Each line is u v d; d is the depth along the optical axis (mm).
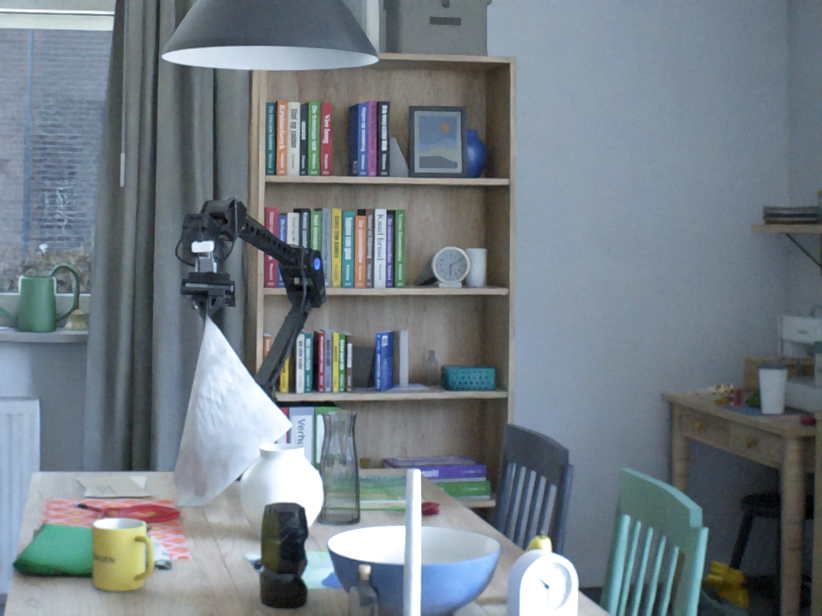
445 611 1947
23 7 4673
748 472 4895
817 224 4576
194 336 4299
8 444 4402
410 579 1870
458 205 4751
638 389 4849
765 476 4904
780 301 4953
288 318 3265
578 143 4869
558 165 4853
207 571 2254
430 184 4557
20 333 4379
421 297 4712
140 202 4332
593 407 4819
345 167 4699
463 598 1937
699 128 4944
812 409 4118
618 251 4868
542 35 4873
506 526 2991
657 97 4926
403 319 4698
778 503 4290
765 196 4968
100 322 4373
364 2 4584
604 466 4813
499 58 4511
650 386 4856
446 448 4693
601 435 4818
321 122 4462
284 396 4348
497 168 4636
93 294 4359
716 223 4932
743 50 4989
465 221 4752
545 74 4866
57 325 4647
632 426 4837
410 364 4692
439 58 4480
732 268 4931
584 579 4777
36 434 4413
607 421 4824
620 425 4831
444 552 2121
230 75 4417
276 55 2719
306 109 4462
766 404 4187
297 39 2365
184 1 4437
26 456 4404
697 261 4912
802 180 4889
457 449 4699
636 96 4914
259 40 2358
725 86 4970
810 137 4840
